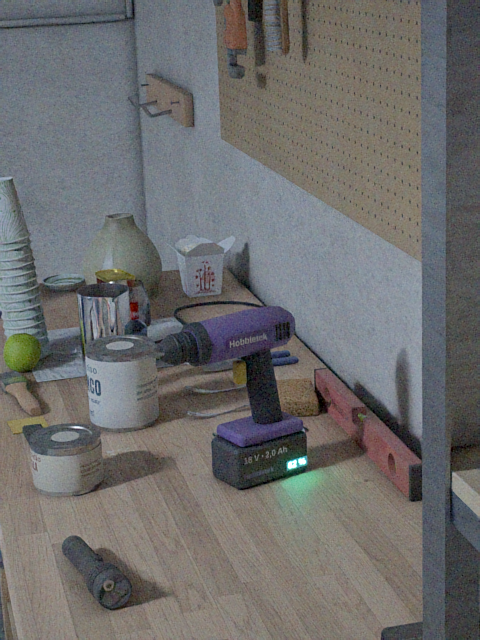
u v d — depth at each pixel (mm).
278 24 2343
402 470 1913
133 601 1650
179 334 1875
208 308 2865
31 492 1977
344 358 2400
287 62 2497
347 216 2250
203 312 2838
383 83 2016
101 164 4201
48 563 1757
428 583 811
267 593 1656
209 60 3181
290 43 2465
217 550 1774
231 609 1622
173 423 2224
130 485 1988
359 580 1679
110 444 2146
